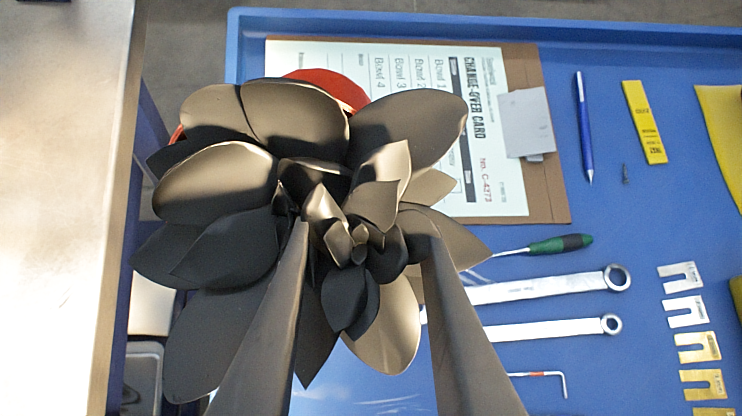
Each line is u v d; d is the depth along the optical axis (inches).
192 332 6.77
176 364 6.60
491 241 21.66
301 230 6.03
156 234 7.34
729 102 25.56
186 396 6.41
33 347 16.11
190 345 6.71
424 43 24.58
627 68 25.65
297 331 5.36
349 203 6.13
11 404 15.50
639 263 22.10
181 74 60.21
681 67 26.08
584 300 21.25
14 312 16.39
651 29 25.14
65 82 19.30
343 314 5.80
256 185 6.90
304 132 6.79
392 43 24.37
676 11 72.71
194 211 6.89
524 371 19.98
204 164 6.69
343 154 6.67
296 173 6.66
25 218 17.43
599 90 24.98
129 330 42.55
